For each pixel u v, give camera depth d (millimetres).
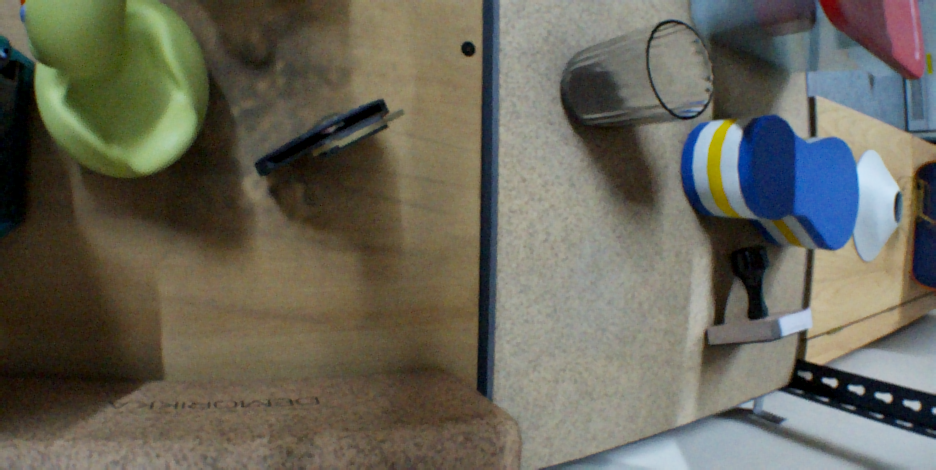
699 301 471
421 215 245
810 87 1391
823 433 512
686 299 462
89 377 187
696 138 436
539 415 402
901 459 412
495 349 381
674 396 467
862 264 672
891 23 348
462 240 254
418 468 170
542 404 402
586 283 411
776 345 539
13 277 171
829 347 639
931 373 639
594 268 413
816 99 585
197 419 162
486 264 380
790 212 403
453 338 256
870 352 794
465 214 254
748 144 378
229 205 209
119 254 191
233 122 207
